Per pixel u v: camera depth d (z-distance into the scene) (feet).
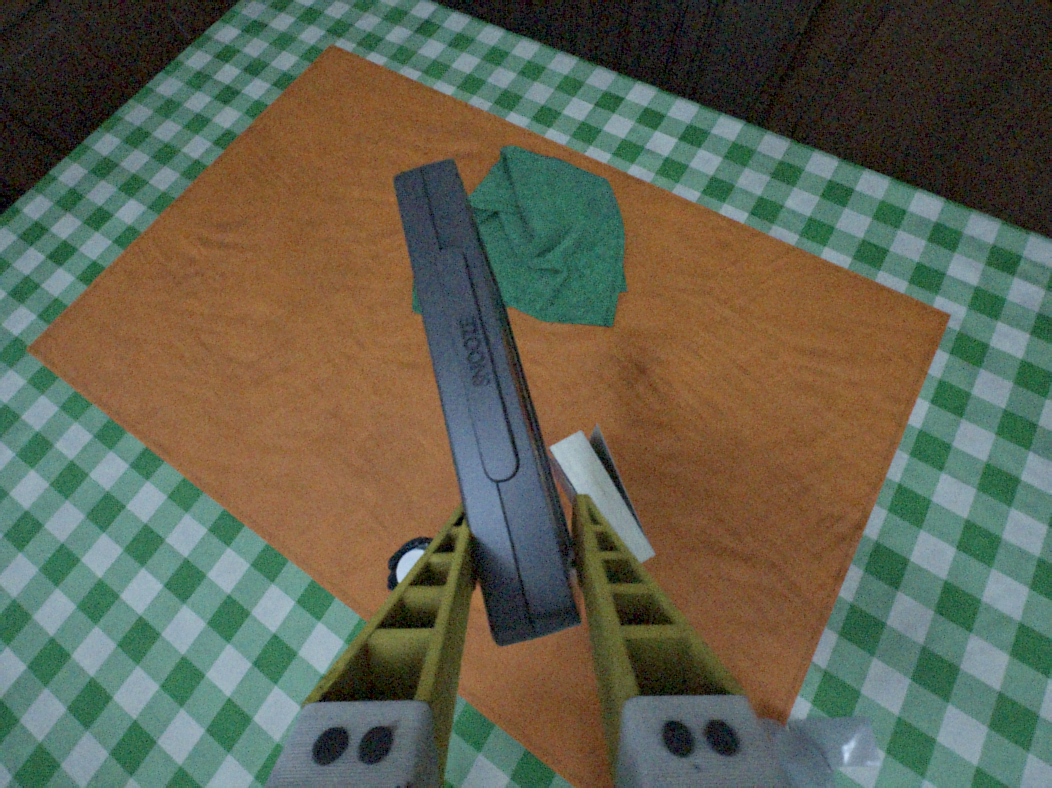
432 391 1.805
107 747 1.486
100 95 2.571
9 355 1.985
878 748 1.357
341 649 1.534
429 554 0.314
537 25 2.708
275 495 1.712
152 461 1.789
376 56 2.434
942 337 1.745
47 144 2.483
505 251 1.911
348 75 2.398
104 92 2.579
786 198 1.988
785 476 1.617
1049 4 1.683
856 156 2.532
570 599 0.327
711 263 1.907
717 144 2.104
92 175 2.291
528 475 0.355
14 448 1.844
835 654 1.439
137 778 1.453
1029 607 1.446
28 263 2.139
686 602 1.511
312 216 2.118
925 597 1.474
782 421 1.680
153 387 1.889
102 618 1.614
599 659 0.275
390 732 0.187
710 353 1.781
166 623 1.595
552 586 0.330
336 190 2.158
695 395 1.732
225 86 2.434
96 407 1.879
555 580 0.331
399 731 0.190
